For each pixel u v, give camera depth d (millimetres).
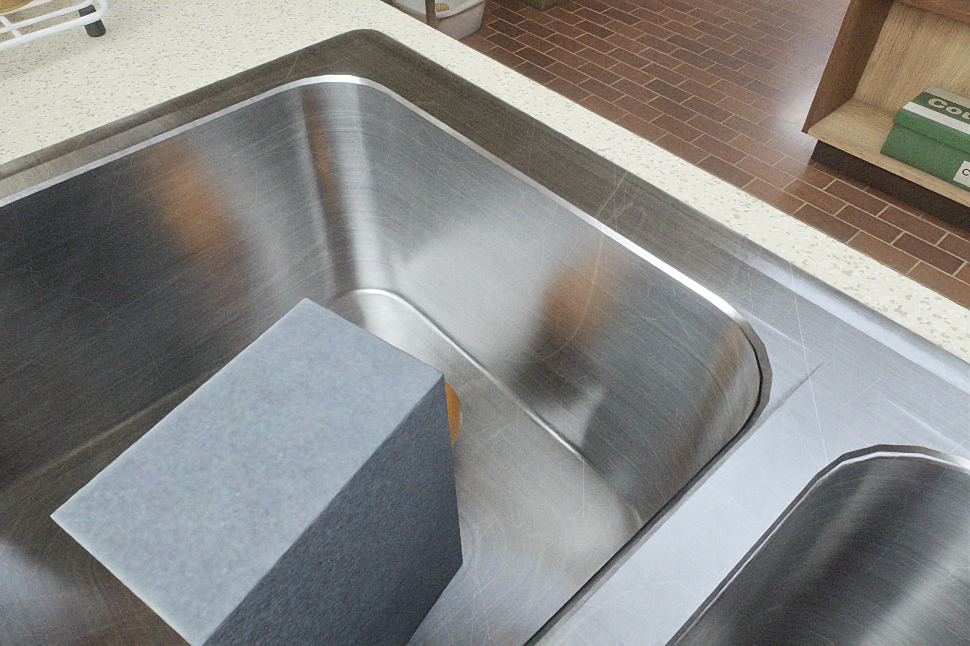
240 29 522
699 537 241
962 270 1615
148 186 431
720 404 334
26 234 397
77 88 467
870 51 1809
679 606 225
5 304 409
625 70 2281
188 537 236
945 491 269
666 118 2080
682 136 2014
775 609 355
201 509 243
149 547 234
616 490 462
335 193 526
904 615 321
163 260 464
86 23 488
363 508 271
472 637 401
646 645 217
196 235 471
